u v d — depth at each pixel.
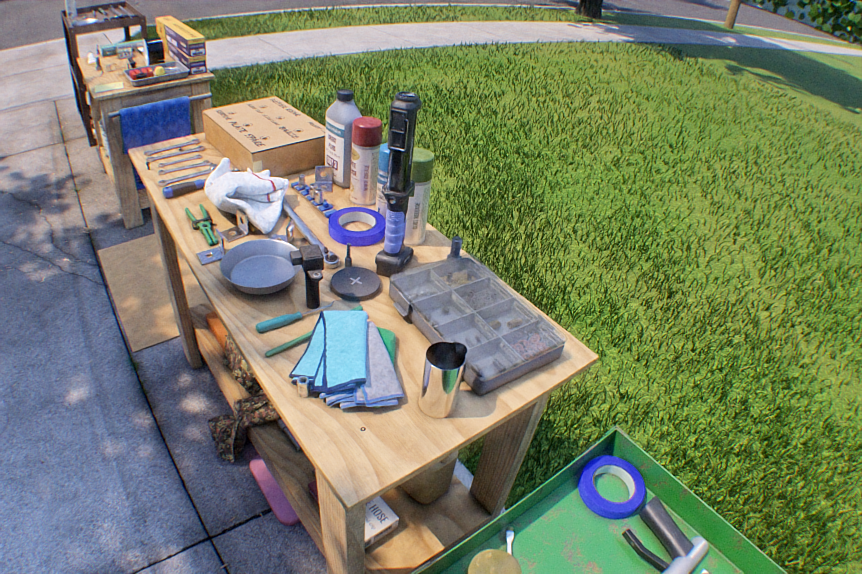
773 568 0.723
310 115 3.579
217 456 1.479
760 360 2.093
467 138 3.564
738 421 1.786
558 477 0.857
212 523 1.322
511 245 2.613
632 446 0.913
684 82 6.055
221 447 1.503
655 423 1.766
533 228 2.704
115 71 2.208
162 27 2.406
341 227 1.094
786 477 1.581
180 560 1.220
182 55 2.221
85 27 2.364
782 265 2.722
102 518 1.264
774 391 1.964
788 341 2.227
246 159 1.237
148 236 2.322
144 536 1.252
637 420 1.782
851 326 2.335
